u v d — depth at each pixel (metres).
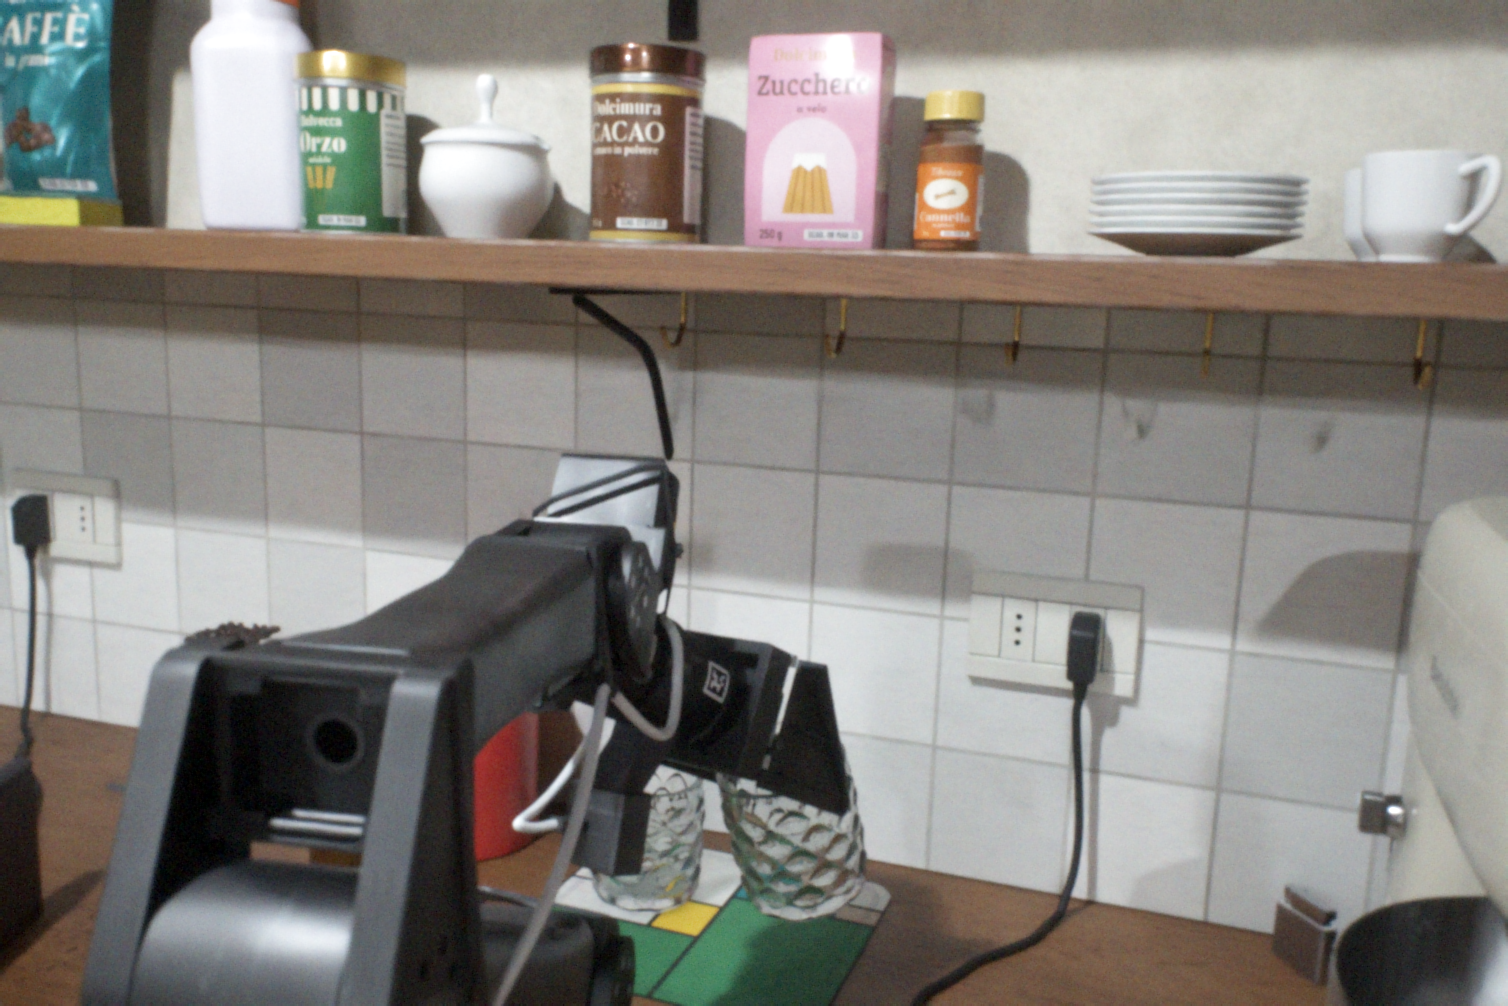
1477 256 0.818
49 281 1.183
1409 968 0.565
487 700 0.437
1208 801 0.915
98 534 1.202
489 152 0.897
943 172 0.841
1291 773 0.893
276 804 0.387
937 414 0.934
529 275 0.793
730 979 0.833
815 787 0.732
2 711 1.274
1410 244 0.674
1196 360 0.870
